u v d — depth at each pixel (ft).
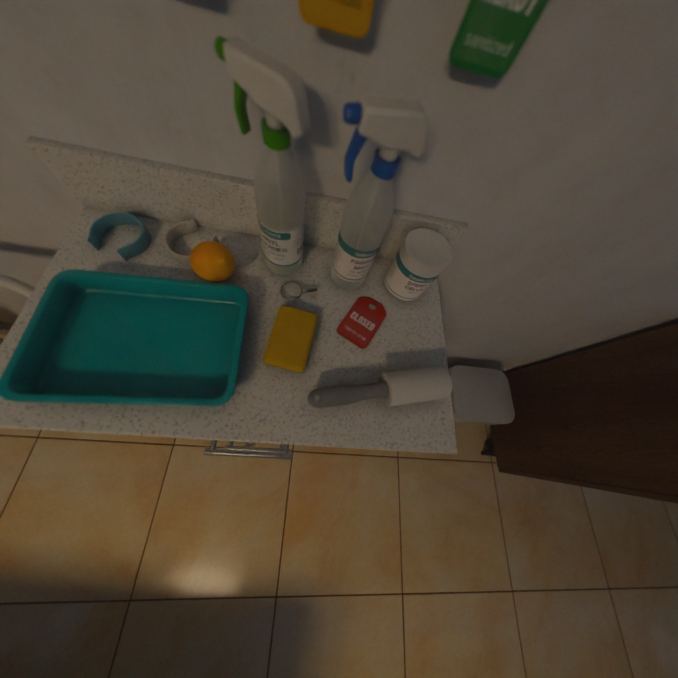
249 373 1.207
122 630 2.782
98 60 0.858
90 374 1.081
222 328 1.255
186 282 1.199
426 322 1.493
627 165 1.066
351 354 1.335
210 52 0.823
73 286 1.156
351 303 1.451
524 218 1.341
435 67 0.824
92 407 1.046
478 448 4.232
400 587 3.354
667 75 0.809
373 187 1.228
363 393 1.151
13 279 1.427
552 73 0.821
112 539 3.037
